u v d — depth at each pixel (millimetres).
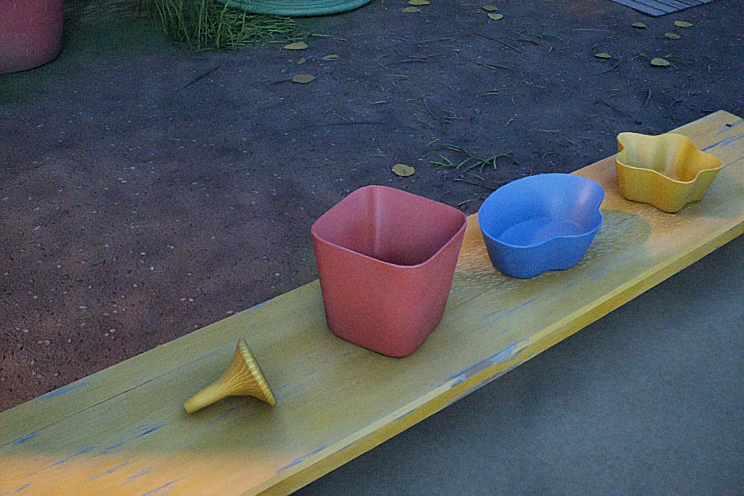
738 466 593
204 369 578
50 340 1016
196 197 1298
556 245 664
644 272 689
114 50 1768
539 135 1514
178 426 534
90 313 1063
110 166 1367
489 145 1470
